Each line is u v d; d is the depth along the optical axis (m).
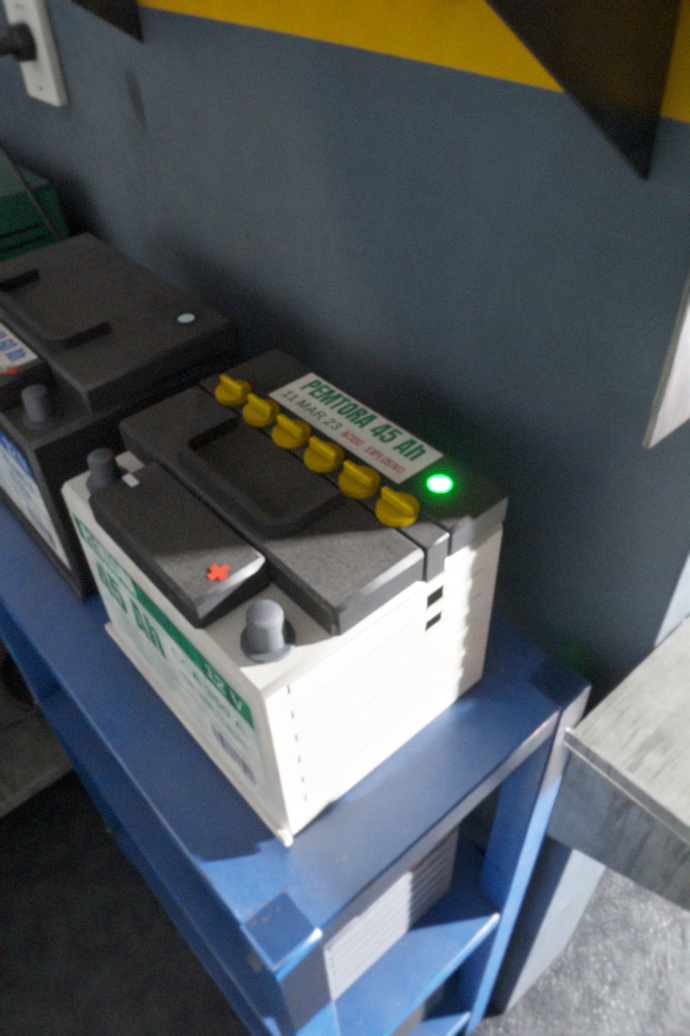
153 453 0.461
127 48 0.663
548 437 0.498
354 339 0.612
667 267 0.377
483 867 0.753
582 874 0.875
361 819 0.468
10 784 1.249
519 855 0.678
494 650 0.557
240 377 0.514
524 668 0.544
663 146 0.349
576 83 0.293
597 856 0.542
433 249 0.497
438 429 0.584
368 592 0.375
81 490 0.472
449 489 0.422
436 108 0.439
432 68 0.427
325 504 0.408
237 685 0.373
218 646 0.381
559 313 0.443
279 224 0.615
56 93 0.788
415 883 0.695
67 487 0.476
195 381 0.572
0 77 0.915
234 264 0.699
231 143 0.612
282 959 0.411
